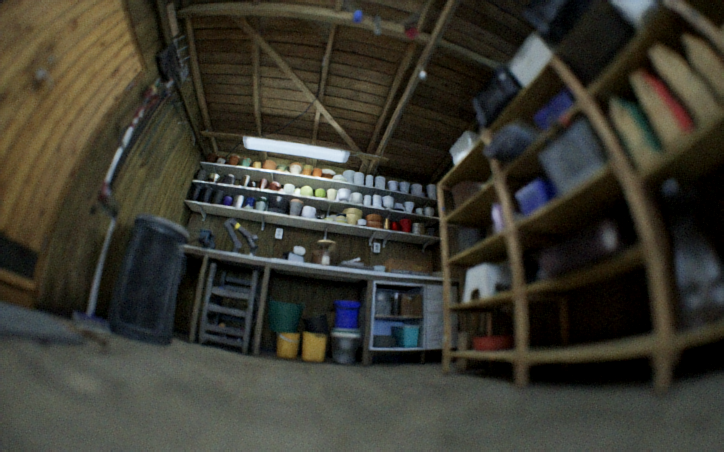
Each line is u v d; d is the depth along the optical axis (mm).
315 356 2224
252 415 655
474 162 1959
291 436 550
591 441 268
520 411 653
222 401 715
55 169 746
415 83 1982
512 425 547
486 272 1568
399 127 2889
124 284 1388
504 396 889
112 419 287
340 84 2397
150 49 1274
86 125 932
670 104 334
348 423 707
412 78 1998
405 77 2265
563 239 1393
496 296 1339
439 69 2129
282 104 2636
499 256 1797
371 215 3110
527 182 1484
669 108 344
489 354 1307
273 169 3076
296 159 3497
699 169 334
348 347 2233
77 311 956
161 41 1360
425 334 2383
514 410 680
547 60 985
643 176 522
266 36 1871
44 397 165
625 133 599
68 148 821
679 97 297
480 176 2127
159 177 2006
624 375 580
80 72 712
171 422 421
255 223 3032
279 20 1732
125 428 285
